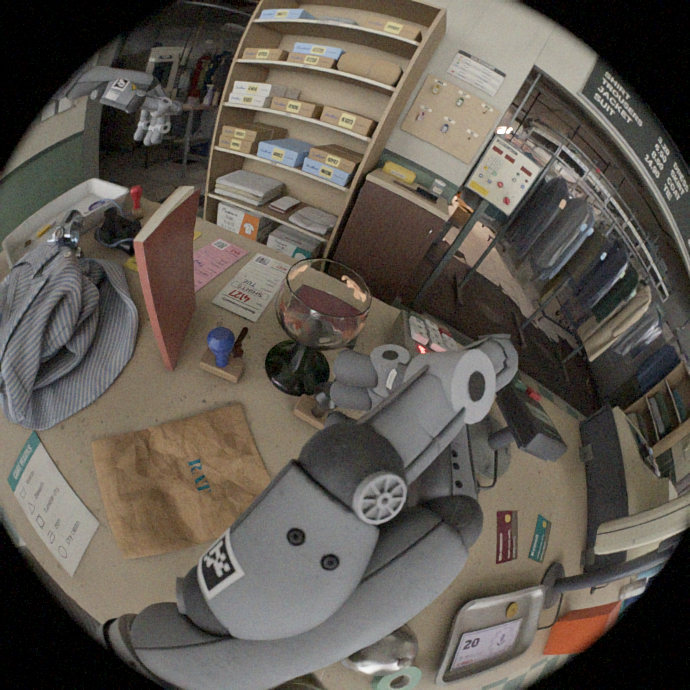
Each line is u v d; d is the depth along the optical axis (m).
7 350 0.103
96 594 0.078
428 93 0.972
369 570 0.064
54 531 0.092
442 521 0.077
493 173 1.210
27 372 0.131
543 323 3.302
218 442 0.247
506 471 0.353
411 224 1.276
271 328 0.363
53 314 0.173
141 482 0.183
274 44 0.806
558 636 0.122
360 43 0.775
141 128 0.276
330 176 1.198
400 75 0.739
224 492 0.219
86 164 0.736
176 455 0.219
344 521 0.063
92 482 0.159
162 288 0.201
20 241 0.218
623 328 1.551
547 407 0.500
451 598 0.207
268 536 0.060
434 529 0.074
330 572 0.055
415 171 1.376
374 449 0.075
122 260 0.330
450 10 0.441
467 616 0.187
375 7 0.507
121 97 0.145
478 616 0.187
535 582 0.230
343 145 1.348
